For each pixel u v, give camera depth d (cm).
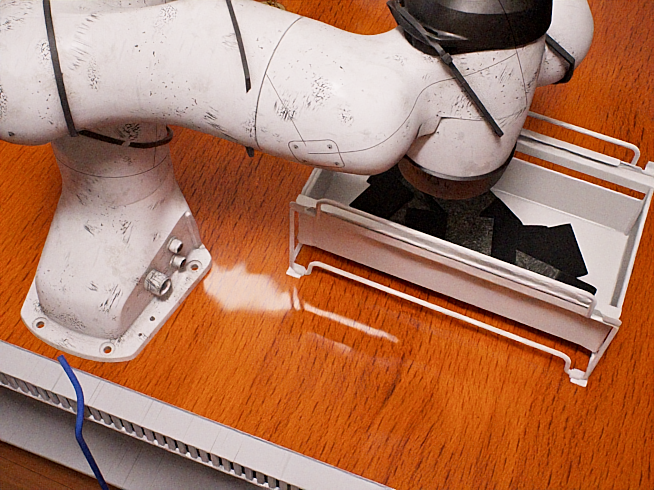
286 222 104.8
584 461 89.6
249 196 106.8
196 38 66.4
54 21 66.9
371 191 99.1
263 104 65.5
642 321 98.9
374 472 88.3
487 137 70.5
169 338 95.8
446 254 87.6
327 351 95.6
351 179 104.5
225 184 107.7
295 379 93.6
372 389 93.3
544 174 99.2
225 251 102.3
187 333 96.2
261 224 104.6
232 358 94.7
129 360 94.2
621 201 97.6
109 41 66.9
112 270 90.4
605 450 90.3
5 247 101.6
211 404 91.7
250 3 68.6
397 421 91.4
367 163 66.3
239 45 65.2
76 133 70.7
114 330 93.0
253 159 110.0
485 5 62.9
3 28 66.6
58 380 93.0
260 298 99.0
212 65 66.1
